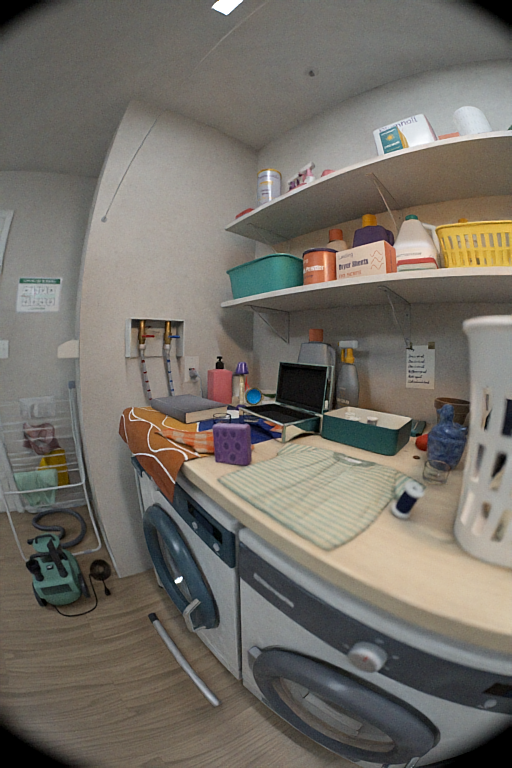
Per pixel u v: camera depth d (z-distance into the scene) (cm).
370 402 88.5
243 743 20.9
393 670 14.4
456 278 42.6
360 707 12.8
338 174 59.0
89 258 79.5
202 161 102.7
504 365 15.7
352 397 82.8
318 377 68.0
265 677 28.6
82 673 35.0
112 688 33.7
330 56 48.0
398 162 47.2
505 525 15.9
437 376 69.3
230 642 45.8
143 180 86.5
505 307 50.1
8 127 50.2
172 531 57.2
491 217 47.5
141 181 86.0
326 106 81.2
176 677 46.3
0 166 75.9
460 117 35.3
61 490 141.1
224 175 112.4
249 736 23.9
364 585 18.3
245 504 33.5
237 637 43.4
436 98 43.9
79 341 82.0
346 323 94.5
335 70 55.9
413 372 75.5
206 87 70.5
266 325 128.5
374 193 65.3
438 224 62.1
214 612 48.0
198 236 109.0
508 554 13.8
